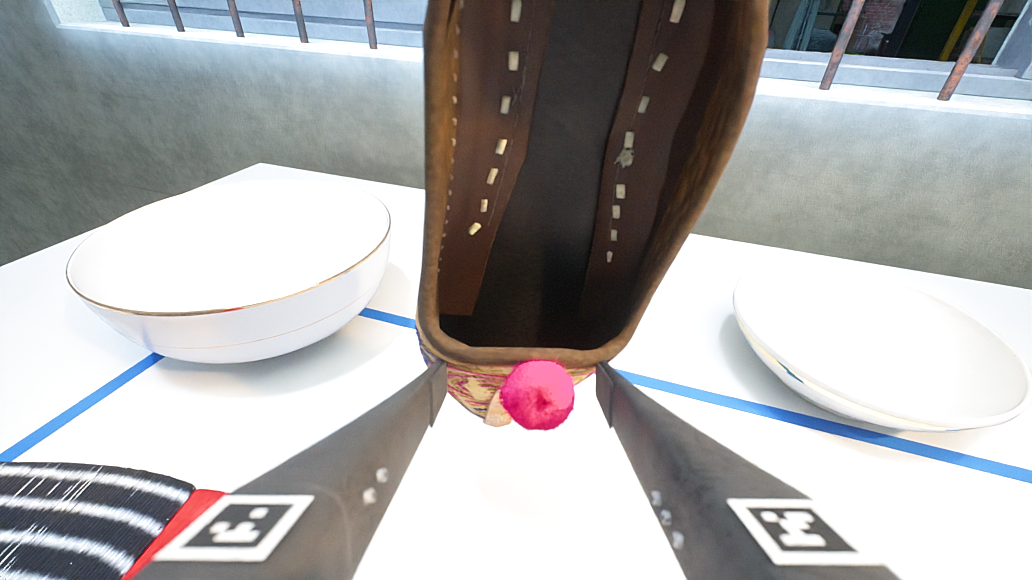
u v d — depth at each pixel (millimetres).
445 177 125
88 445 305
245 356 323
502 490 290
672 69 129
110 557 230
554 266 185
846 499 294
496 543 263
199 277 430
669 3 121
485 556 256
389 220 396
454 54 106
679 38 124
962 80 546
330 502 73
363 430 99
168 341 297
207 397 343
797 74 591
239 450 306
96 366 365
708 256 556
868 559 58
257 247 469
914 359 386
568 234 174
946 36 5403
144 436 313
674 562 258
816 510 69
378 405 116
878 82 571
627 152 147
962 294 506
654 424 106
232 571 56
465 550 259
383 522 270
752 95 110
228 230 456
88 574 223
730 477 79
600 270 187
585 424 336
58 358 370
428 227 133
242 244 463
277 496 71
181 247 426
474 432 326
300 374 366
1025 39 536
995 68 543
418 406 128
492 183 152
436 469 300
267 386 354
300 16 689
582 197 162
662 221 150
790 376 325
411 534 265
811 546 60
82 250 340
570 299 199
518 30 121
